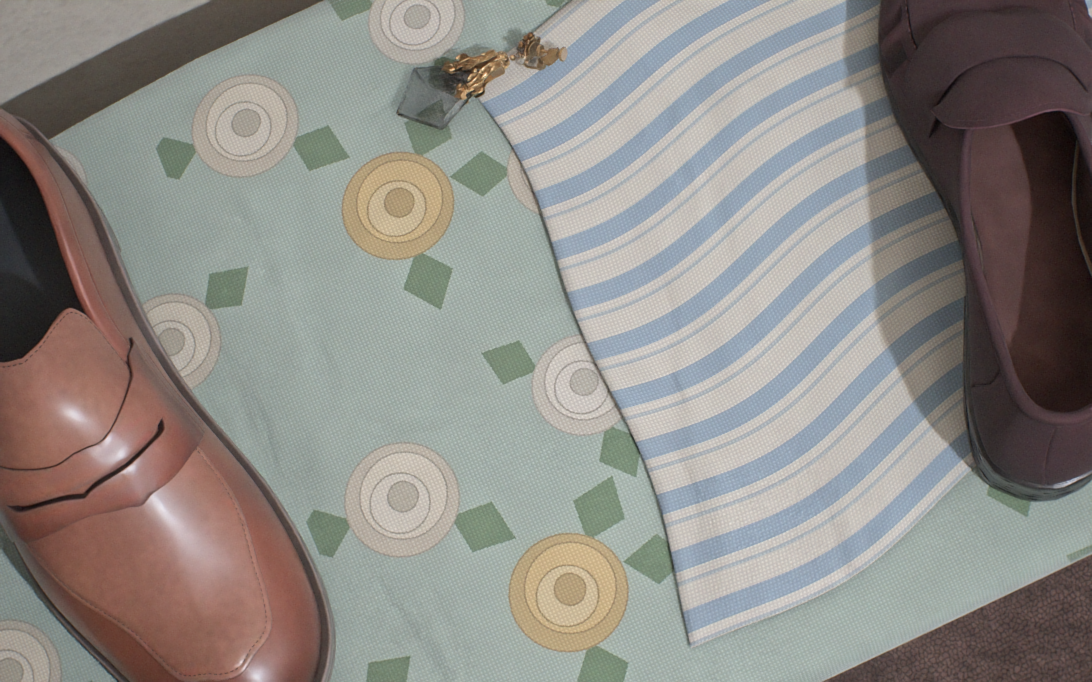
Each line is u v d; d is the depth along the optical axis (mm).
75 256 887
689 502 916
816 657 897
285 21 998
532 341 944
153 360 917
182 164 982
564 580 915
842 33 965
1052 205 914
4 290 940
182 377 952
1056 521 901
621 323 939
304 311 958
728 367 930
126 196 981
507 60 972
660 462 922
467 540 923
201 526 877
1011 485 885
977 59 881
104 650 896
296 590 891
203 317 962
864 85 958
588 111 967
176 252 971
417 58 984
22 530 872
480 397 939
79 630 902
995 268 904
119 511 869
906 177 945
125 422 860
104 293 904
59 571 881
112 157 987
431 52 985
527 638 910
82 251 895
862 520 907
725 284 940
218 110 987
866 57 962
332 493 934
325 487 935
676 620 906
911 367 922
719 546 910
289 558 898
